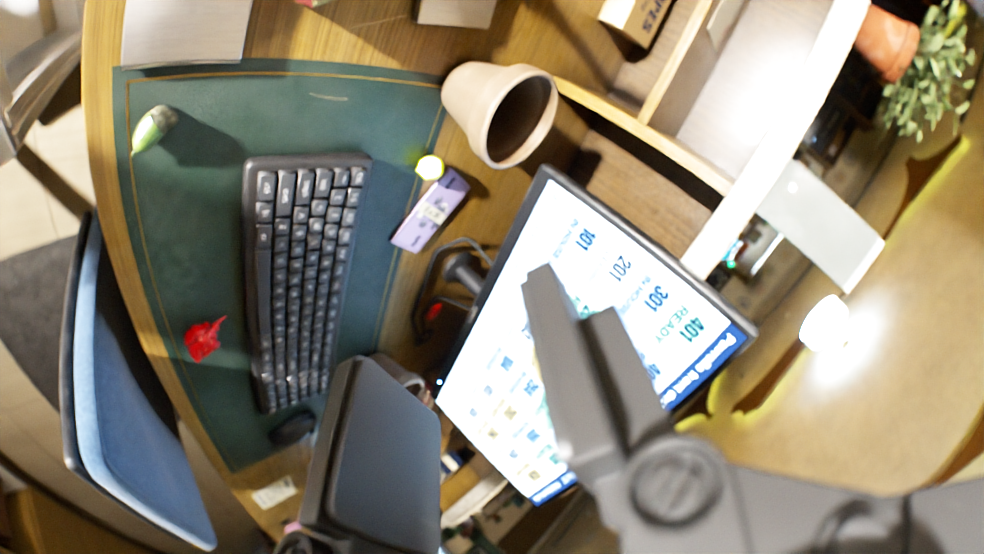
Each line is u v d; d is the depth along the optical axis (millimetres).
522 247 492
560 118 590
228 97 212
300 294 393
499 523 6442
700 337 366
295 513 912
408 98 351
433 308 691
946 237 1490
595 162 708
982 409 589
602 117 672
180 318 286
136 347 339
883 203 3072
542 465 572
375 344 634
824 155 4446
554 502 7236
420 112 376
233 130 233
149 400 339
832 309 2457
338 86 284
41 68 136
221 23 163
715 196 577
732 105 514
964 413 710
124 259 205
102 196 164
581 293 451
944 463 684
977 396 663
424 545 58
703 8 343
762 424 3078
